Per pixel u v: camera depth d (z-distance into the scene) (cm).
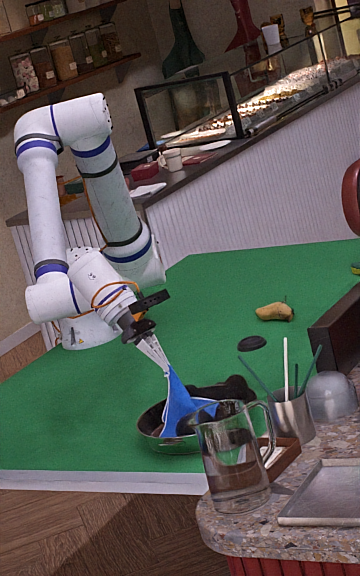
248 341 355.1
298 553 195.1
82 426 328.1
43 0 699.0
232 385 306.5
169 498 445.3
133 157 579.3
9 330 675.1
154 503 444.5
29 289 317.9
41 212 330.8
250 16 771.5
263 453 224.1
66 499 467.2
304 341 347.3
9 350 672.4
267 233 584.1
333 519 193.5
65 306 315.6
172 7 801.7
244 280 420.4
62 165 723.9
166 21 807.5
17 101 669.6
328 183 640.5
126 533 427.4
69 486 305.0
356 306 258.5
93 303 303.5
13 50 694.9
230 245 555.6
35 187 335.8
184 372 348.0
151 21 812.2
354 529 191.6
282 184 600.8
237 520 204.4
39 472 307.1
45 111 347.5
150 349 300.8
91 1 737.7
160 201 511.2
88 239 520.1
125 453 303.2
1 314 670.7
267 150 590.1
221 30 790.0
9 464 315.5
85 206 522.1
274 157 594.6
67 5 728.7
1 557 434.2
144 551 411.4
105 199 366.1
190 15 797.3
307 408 226.0
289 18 764.0
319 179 633.0
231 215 558.6
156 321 401.1
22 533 448.5
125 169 575.3
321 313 366.7
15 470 311.1
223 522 205.0
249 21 773.0
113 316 301.2
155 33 814.8
